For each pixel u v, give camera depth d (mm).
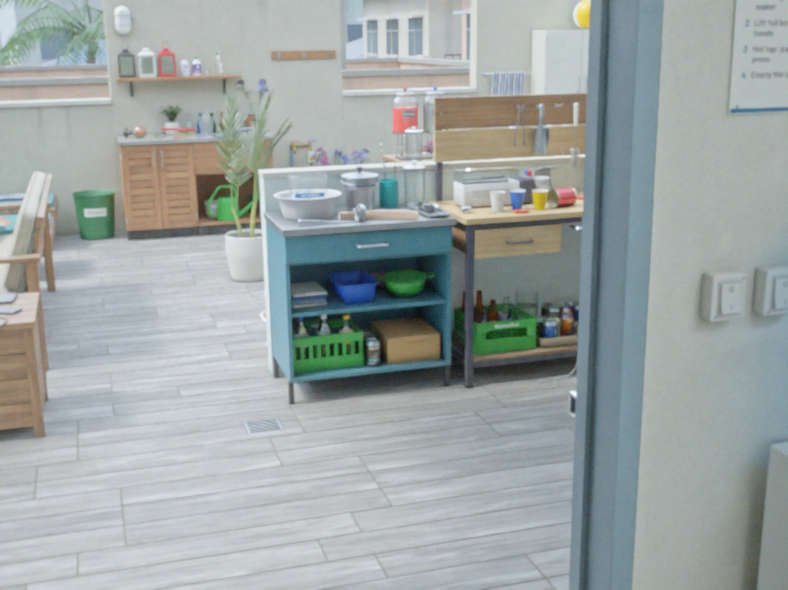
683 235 1487
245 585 2985
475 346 4640
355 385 4672
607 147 1494
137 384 4723
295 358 4449
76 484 3673
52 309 6045
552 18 9109
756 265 1539
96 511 3462
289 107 8610
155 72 8057
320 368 4494
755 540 1673
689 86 1430
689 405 1565
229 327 5625
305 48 8528
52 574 3056
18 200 7736
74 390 4653
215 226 8228
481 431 4116
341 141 8815
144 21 8099
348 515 3412
